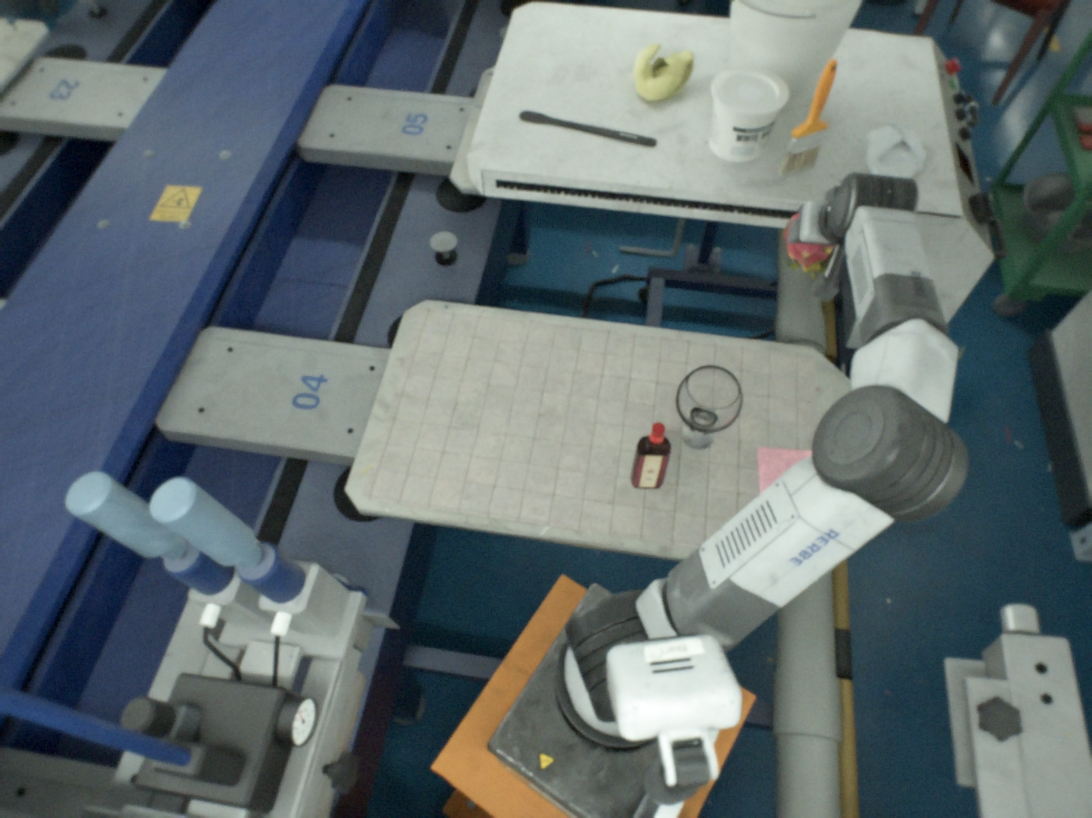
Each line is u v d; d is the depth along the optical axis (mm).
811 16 1356
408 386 1355
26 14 3510
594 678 802
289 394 1383
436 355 1391
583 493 1241
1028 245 2463
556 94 1604
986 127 3035
